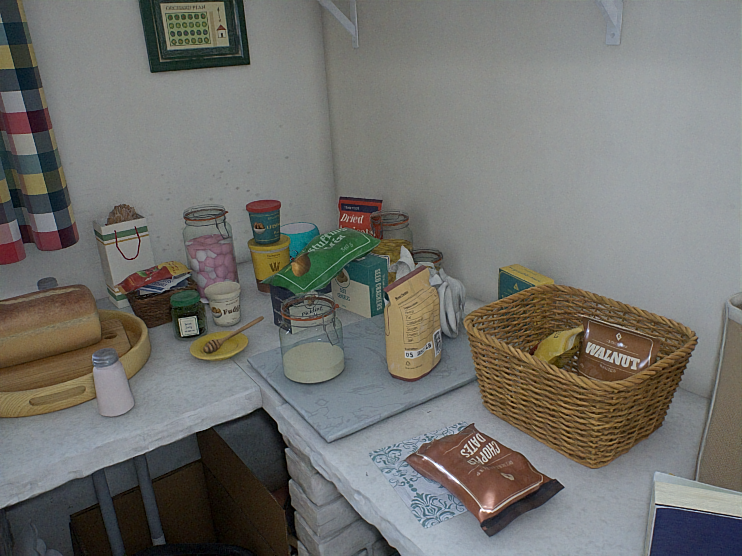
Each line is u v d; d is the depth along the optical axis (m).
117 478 1.685
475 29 1.219
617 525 0.766
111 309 1.465
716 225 0.924
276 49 1.613
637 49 0.957
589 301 1.041
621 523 0.769
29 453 0.964
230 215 1.666
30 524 1.426
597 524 0.770
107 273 1.458
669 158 0.958
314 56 1.678
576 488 0.830
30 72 1.222
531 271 1.199
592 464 0.860
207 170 1.597
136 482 1.721
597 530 0.761
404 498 0.828
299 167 1.743
